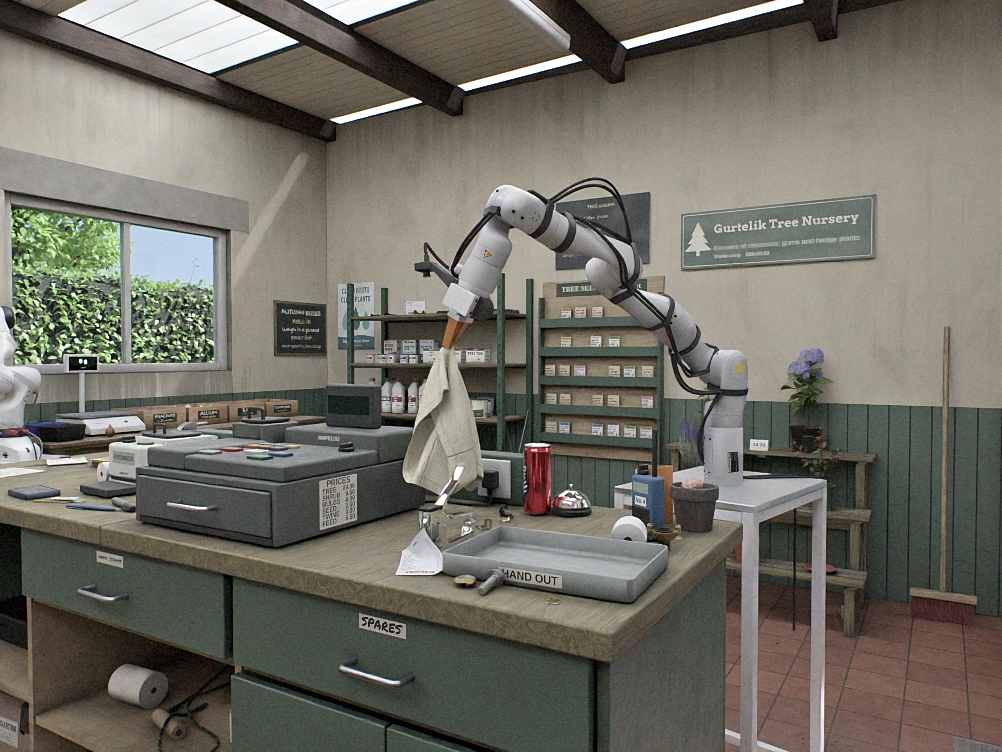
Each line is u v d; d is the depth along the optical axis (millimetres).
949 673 2900
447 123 5109
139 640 1882
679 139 4270
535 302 4783
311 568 1151
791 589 3941
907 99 3671
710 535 1361
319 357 5674
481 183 4976
